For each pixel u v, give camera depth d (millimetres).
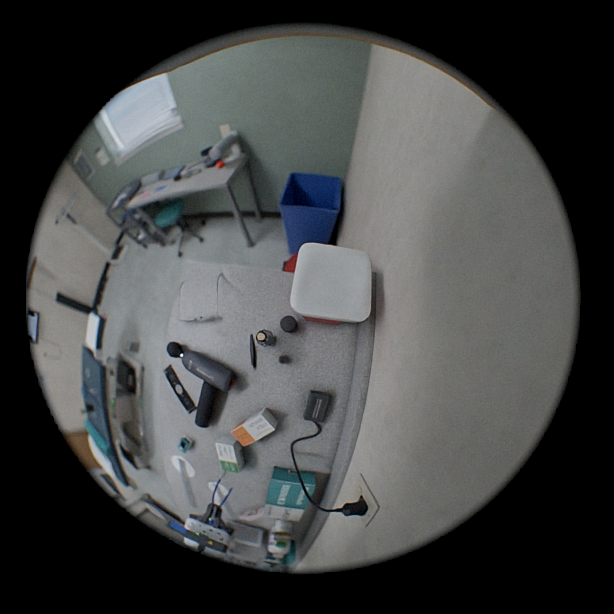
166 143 675
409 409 169
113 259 1485
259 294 473
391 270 321
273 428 318
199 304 462
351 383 399
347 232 899
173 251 1582
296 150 915
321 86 411
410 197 236
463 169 94
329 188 1169
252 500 258
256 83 382
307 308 284
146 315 1349
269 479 300
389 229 339
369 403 299
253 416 350
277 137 812
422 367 174
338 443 348
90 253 1089
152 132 542
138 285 1456
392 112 218
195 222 1704
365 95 395
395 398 214
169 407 357
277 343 434
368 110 405
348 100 482
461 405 90
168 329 436
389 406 222
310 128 728
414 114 140
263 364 417
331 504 212
